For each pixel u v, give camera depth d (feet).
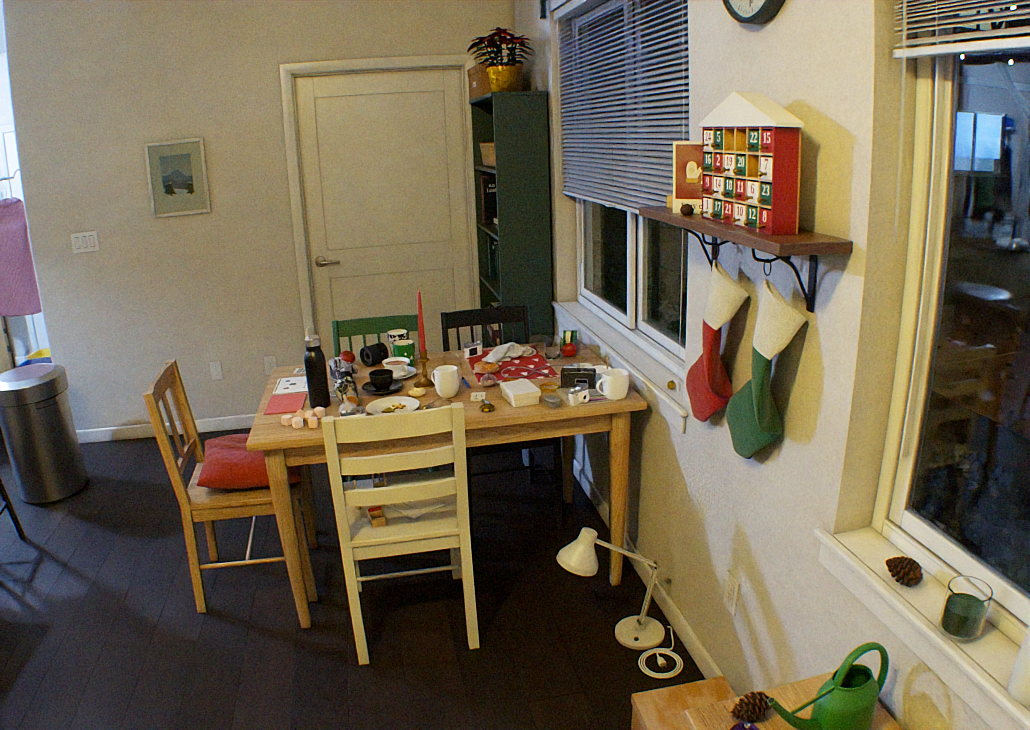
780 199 4.474
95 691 6.855
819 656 4.987
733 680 6.461
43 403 10.617
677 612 7.728
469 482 9.633
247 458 8.196
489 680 7.194
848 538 4.718
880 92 3.903
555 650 7.615
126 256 12.702
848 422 4.532
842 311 4.496
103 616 8.149
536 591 8.690
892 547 4.554
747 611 6.131
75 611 8.212
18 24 11.056
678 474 7.507
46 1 11.055
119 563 9.328
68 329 12.841
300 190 13.024
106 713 6.553
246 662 7.460
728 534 6.432
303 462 7.511
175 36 11.760
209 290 13.208
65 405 11.138
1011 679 3.121
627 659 7.405
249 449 7.172
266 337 13.685
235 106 12.348
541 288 11.924
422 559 9.464
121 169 12.235
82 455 12.896
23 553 9.471
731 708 4.301
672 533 7.796
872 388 4.487
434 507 7.750
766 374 5.082
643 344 9.105
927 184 3.993
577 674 7.227
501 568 9.205
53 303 12.641
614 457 8.147
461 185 13.777
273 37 12.126
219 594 8.697
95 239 12.473
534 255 11.740
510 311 10.633
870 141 3.998
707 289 6.448
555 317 12.106
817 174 4.587
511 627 8.034
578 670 7.284
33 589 8.615
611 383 7.905
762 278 5.472
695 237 6.576
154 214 12.531
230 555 9.591
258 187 12.854
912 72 3.905
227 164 12.619
